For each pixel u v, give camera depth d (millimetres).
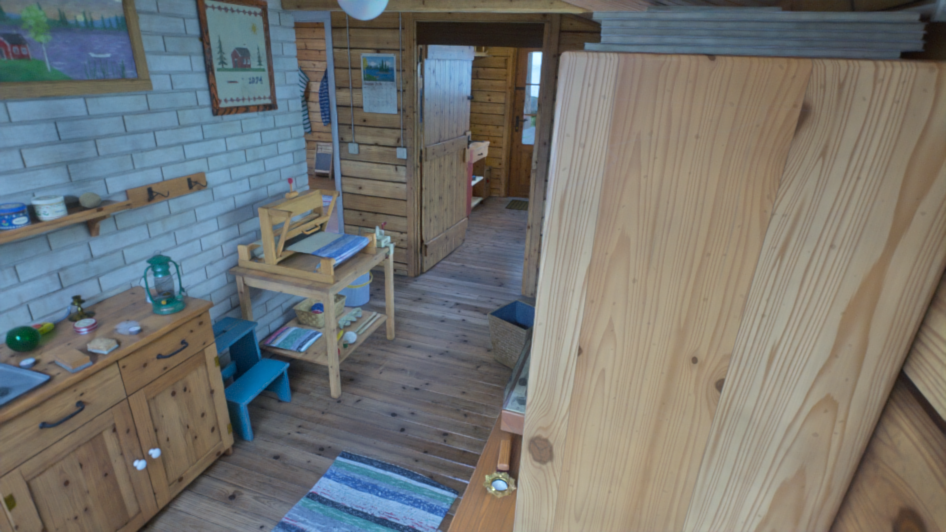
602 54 282
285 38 2814
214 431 2221
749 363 317
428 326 3562
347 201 4294
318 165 7604
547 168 3642
